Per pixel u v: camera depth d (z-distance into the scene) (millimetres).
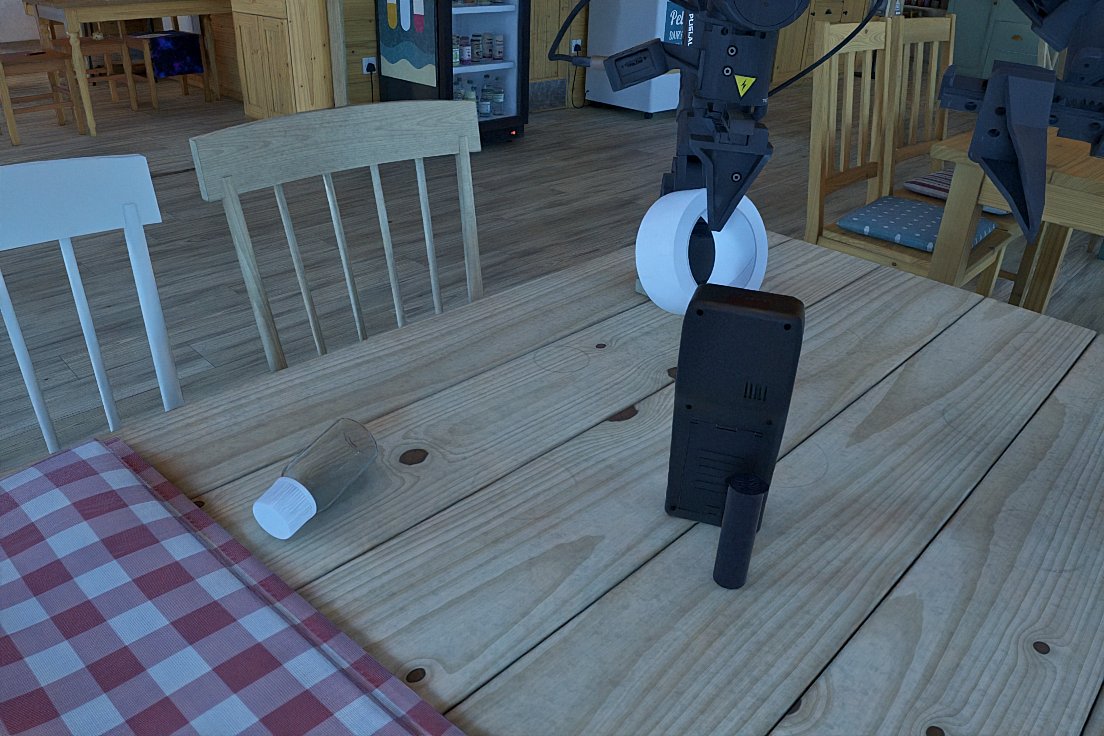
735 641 449
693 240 823
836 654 447
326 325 2476
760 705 411
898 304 882
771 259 992
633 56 611
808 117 5758
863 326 827
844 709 410
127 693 384
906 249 1933
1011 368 756
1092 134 396
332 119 1107
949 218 1707
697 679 425
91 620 421
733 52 593
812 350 774
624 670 429
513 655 435
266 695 391
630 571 498
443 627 451
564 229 3348
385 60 4406
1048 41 431
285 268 2873
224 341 2359
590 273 928
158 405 2035
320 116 1094
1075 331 838
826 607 474
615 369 727
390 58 4368
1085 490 585
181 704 382
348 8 4234
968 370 749
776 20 529
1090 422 673
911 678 428
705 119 639
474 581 484
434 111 1211
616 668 430
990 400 700
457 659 431
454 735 383
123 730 365
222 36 5535
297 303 2612
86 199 876
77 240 3068
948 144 1643
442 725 388
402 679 418
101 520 488
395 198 3652
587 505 553
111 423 941
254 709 383
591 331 794
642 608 470
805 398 692
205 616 434
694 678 425
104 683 387
